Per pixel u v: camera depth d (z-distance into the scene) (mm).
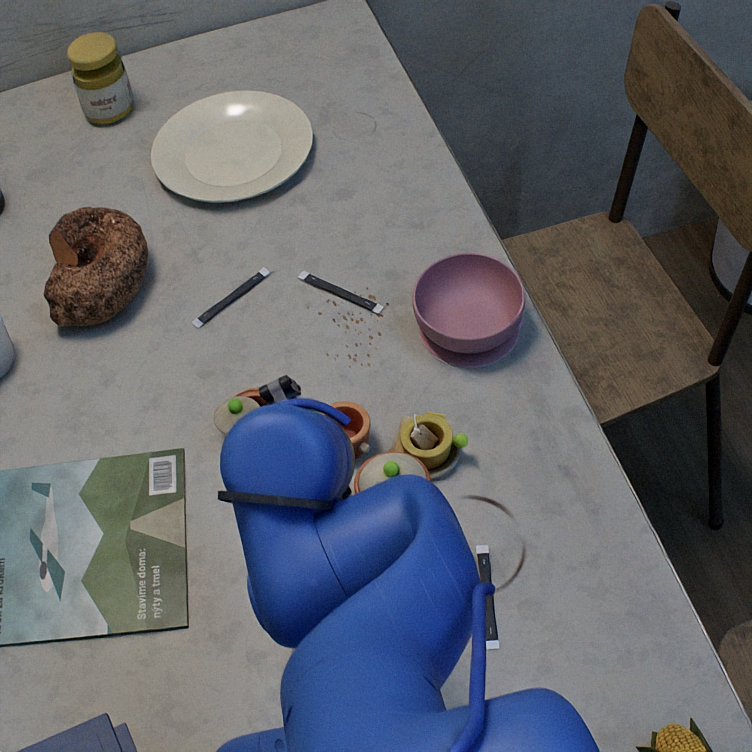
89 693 1158
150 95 1680
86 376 1390
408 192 1527
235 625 1193
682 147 1597
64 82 1716
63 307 1387
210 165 1574
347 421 916
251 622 1194
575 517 1238
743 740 1083
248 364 1383
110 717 1142
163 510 1271
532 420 1311
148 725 1135
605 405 1670
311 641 649
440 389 1344
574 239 1854
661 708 1109
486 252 1458
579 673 1137
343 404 1292
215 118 1621
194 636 1189
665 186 2356
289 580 768
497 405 1326
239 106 1625
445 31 1907
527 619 1175
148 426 1343
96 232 1440
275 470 773
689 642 1146
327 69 1683
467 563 724
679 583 1185
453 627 692
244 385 1366
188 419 1344
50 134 1649
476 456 1290
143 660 1176
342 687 597
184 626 1191
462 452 1294
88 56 1561
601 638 1157
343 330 1403
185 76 1699
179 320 1430
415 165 1555
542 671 1142
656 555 1205
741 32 2097
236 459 775
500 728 539
